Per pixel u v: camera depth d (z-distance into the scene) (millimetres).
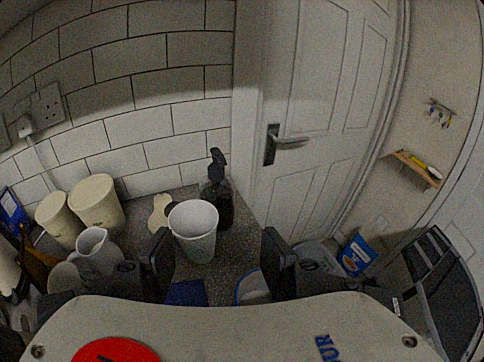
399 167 791
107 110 289
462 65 239
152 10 209
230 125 439
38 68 147
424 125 589
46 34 115
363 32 426
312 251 1118
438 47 324
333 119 627
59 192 275
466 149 369
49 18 94
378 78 602
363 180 1021
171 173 448
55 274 161
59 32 134
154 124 357
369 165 947
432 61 402
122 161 368
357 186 1074
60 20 117
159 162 415
